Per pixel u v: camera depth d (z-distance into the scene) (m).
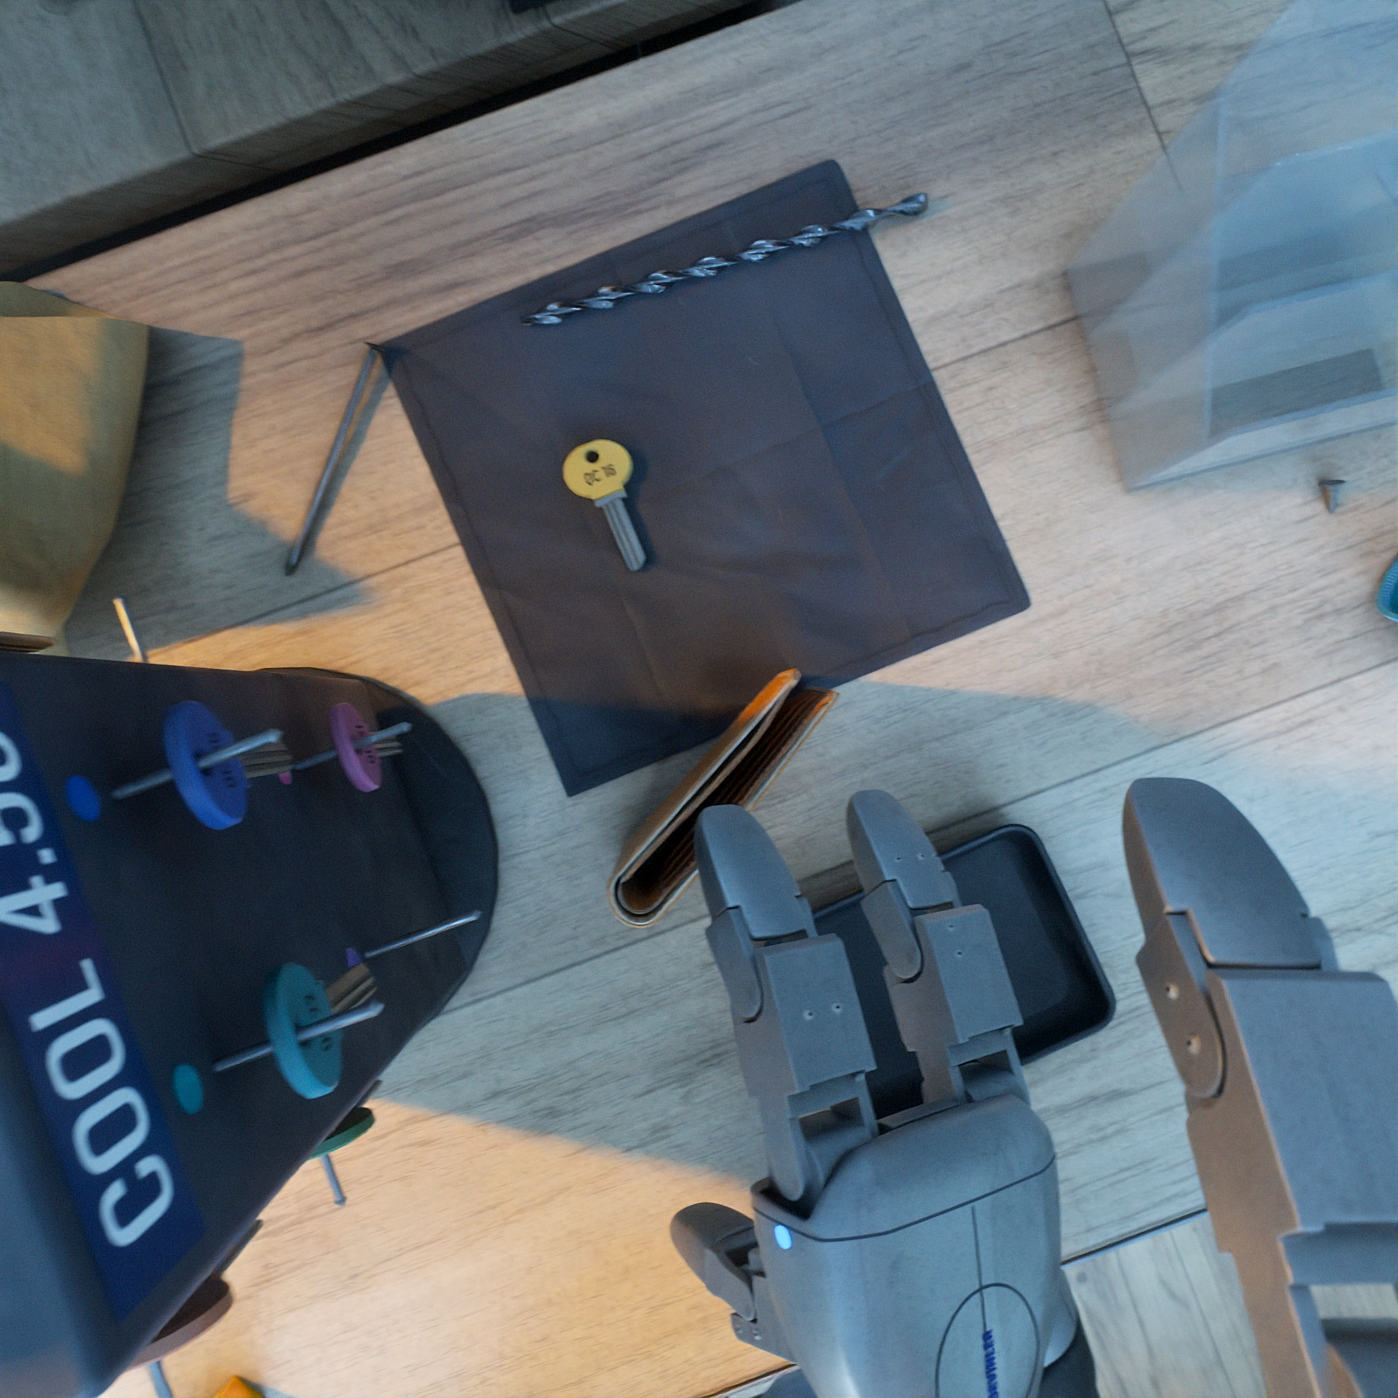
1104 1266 1.343
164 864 0.229
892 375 0.451
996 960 0.312
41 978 0.179
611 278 0.452
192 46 0.518
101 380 0.420
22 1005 0.172
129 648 0.448
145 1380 0.438
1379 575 0.449
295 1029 0.220
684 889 0.360
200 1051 0.216
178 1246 0.187
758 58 0.456
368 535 0.450
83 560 0.417
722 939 0.286
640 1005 0.443
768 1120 0.271
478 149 0.455
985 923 0.316
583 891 0.445
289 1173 0.233
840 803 0.446
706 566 0.448
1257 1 0.457
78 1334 0.160
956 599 0.448
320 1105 0.257
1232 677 0.447
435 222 0.454
